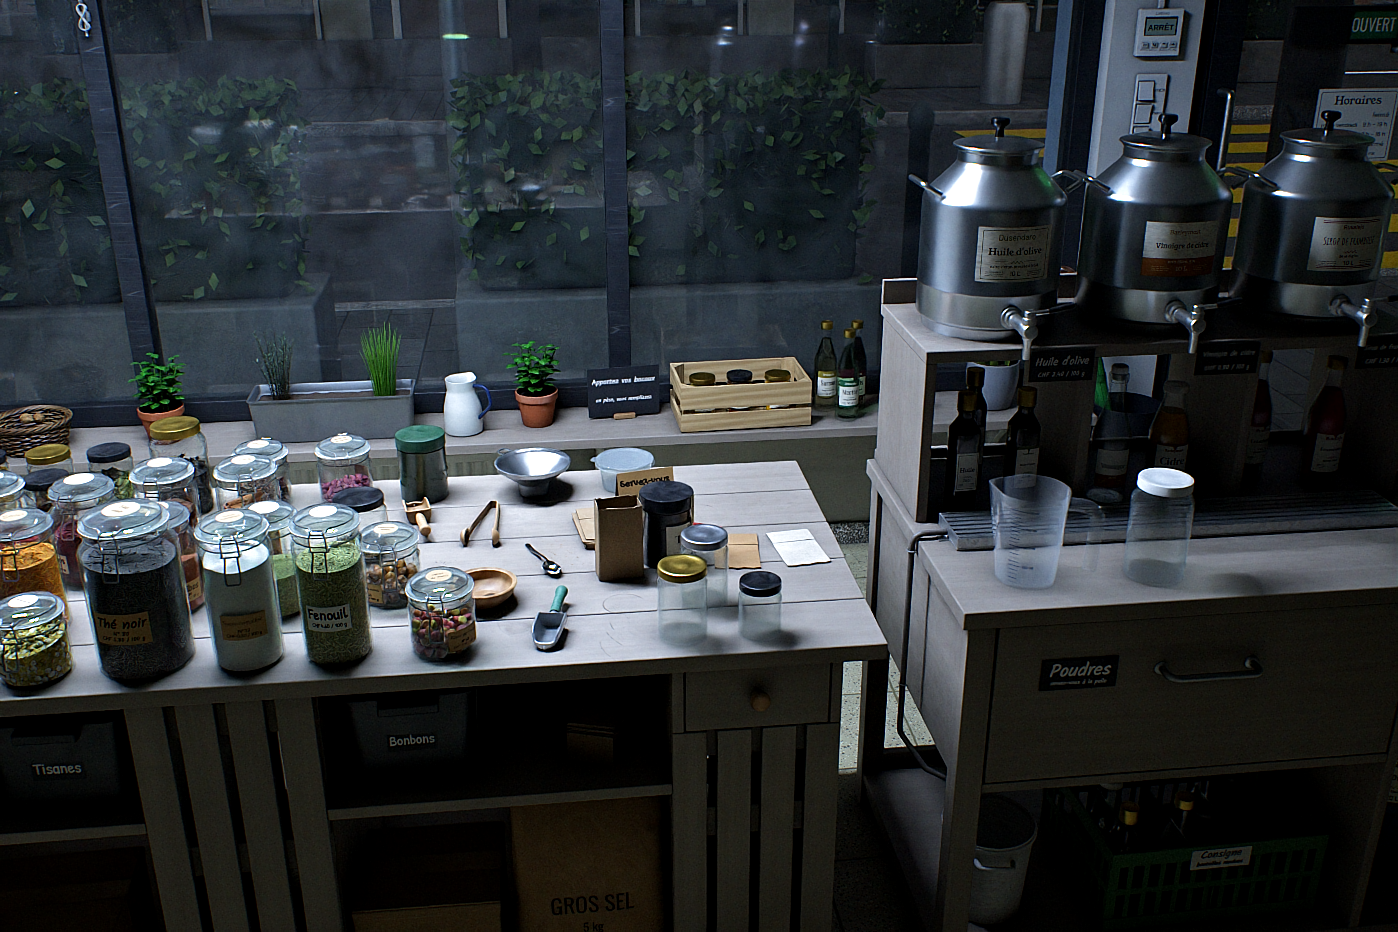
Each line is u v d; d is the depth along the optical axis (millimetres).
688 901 2139
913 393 2273
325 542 1809
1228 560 2166
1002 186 2149
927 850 2559
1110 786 2398
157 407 3549
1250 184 2312
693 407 3589
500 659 1919
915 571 2348
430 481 2409
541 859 2121
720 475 2547
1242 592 2064
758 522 2350
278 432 3530
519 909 2166
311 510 1853
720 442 3627
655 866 2158
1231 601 2053
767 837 2110
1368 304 2179
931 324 2283
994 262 2165
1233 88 3653
